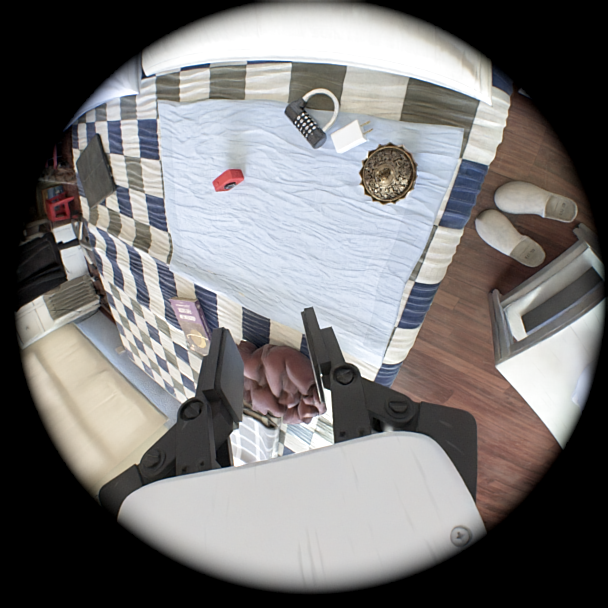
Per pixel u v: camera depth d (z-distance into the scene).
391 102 0.359
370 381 0.099
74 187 2.300
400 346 0.549
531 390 0.561
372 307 0.527
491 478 1.261
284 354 0.673
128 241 0.887
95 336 2.869
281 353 0.672
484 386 1.072
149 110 0.601
